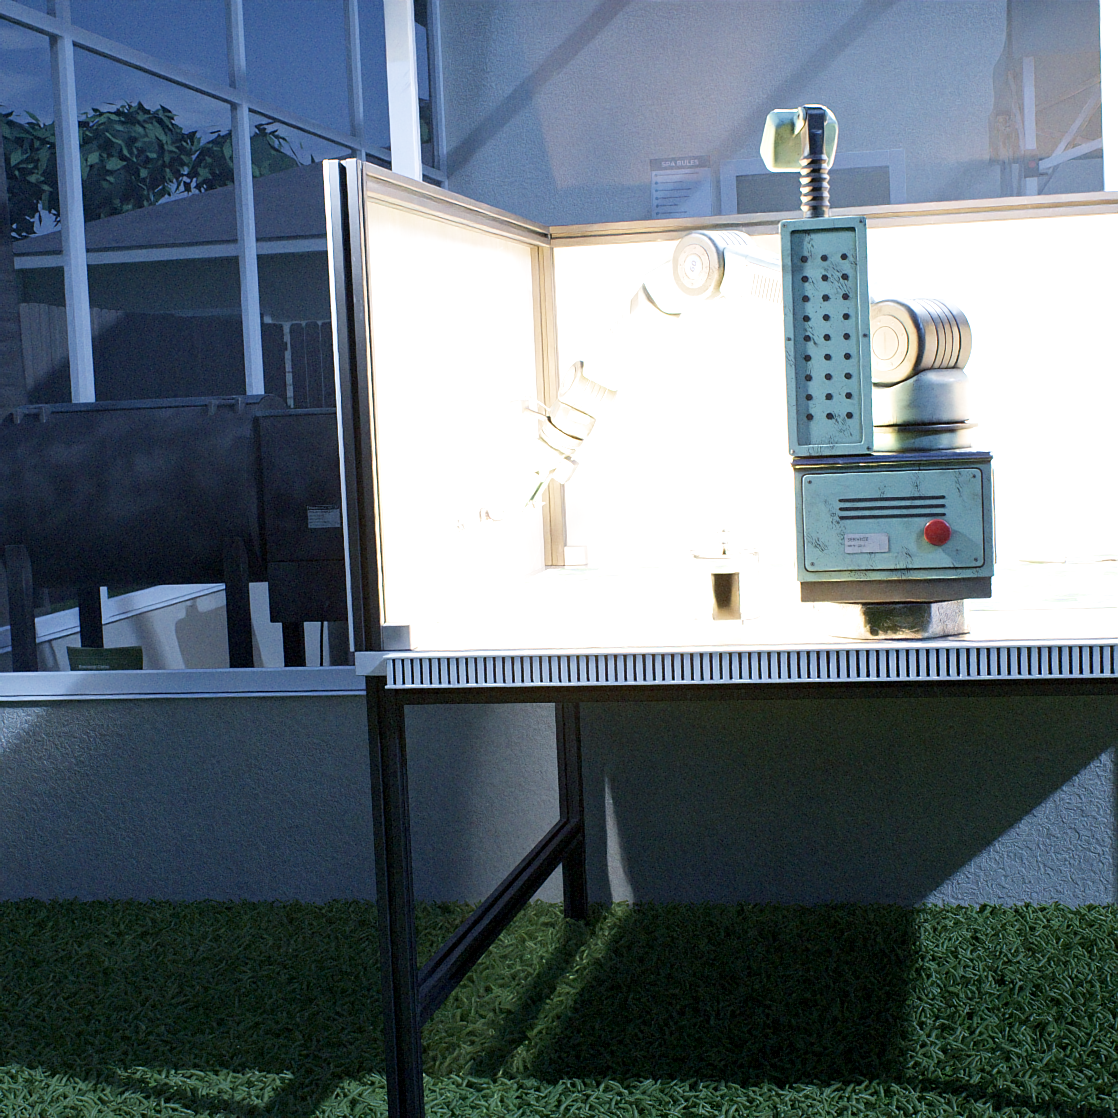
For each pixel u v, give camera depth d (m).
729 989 3.568
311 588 4.647
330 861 4.284
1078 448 3.809
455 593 3.307
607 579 3.643
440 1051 3.306
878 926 3.875
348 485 2.745
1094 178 9.659
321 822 4.280
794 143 2.623
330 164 2.710
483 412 3.531
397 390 3.007
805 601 2.640
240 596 4.627
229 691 4.326
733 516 3.950
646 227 3.895
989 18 9.686
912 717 4.024
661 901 4.155
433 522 3.185
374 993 3.619
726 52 9.935
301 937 4.017
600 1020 3.381
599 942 3.909
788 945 3.813
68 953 3.982
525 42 10.118
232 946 3.941
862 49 9.810
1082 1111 2.901
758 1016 3.380
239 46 7.282
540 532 3.964
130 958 3.915
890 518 2.601
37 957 3.951
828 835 4.077
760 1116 2.927
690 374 3.942
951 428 2.617
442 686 2.711
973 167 9.760
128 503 4.650
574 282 3.972
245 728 4.294
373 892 4.271
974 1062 3.095
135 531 4.668
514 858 4.206
